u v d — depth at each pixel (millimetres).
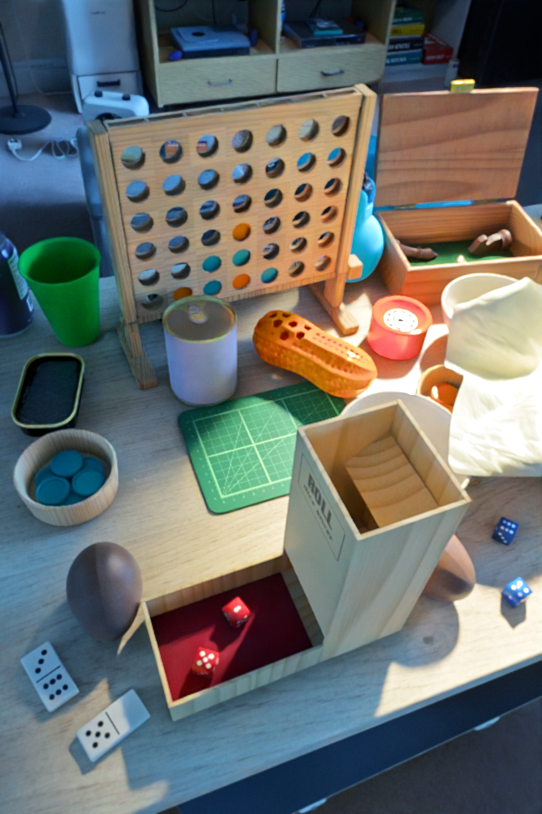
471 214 842
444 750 1123
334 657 486
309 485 386
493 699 1098
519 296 633
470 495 594
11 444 608
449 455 548
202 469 596
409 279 739
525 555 554
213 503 571
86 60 2584
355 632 458
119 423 632
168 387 669
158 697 461
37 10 2652
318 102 555
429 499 386
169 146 1821
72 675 468
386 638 498
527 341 642
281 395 665
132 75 2686
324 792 989
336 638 451
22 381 634
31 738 438
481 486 602
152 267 610
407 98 743
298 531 439
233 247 633
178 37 2591
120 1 2470
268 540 552
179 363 611
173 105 2861
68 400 626
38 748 435
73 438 586
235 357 636
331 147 594
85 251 665
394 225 829
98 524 554
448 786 1086
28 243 2091
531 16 2920
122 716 444
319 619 446
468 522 574
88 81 2644
